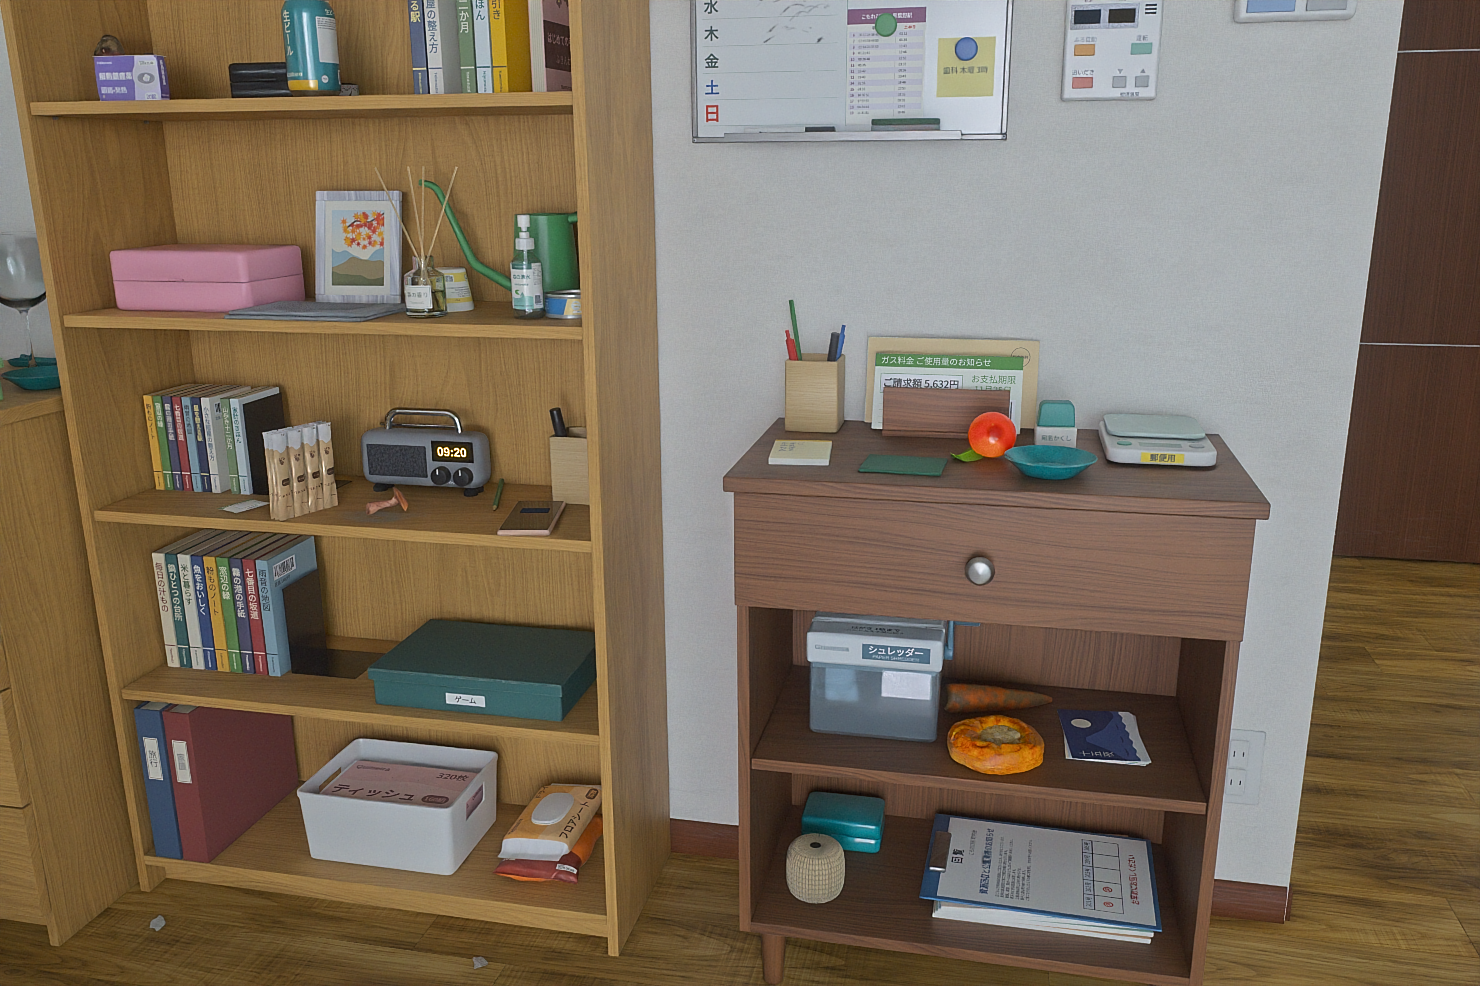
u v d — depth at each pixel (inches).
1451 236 126.43
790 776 75.32
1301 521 65.59
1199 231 62.89
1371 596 125.06
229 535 76.70
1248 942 69.91
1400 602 123.31
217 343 76.33
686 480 72.74
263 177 72.67
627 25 62.15
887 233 66.37
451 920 72.49
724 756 77.11
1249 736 69.22
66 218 66.15
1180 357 64.73
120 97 64.76
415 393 74.23
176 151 73.47
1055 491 54.11
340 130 70.83
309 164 71.81
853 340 68.32
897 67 63.81
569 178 68.60
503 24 60.31
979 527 55.44
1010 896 64.61
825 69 64.64
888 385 65.67
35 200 64.42
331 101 59.61
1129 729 64.90
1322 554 65.81
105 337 69.47
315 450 67.87
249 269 66.11
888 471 57.43
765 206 67.43
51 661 68.58
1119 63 61.03
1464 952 68.89
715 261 68.86
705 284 69.34
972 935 63.36
